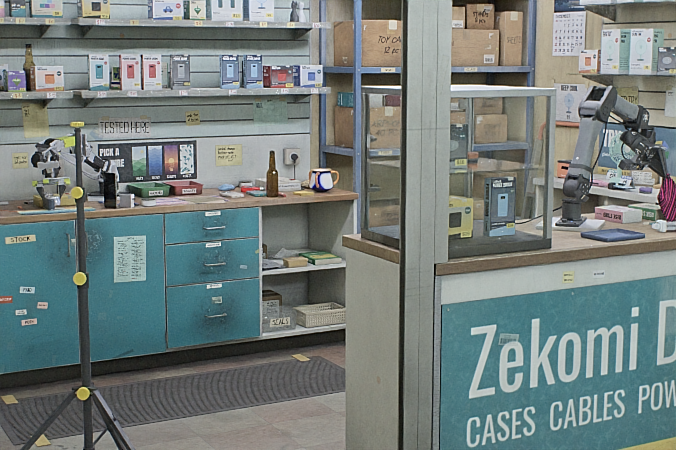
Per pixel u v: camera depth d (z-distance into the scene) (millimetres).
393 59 5747
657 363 3395
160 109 5535
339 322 5638
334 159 6070
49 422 3536
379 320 3227
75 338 4934
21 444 4175
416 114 2837
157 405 4632
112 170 5291
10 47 5147
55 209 4900
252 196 5403
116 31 5375
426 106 2848
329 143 6042
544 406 3201
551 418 3220
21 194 5270
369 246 3248
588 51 5383
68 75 5293
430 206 2896
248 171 5819
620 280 3283
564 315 3189
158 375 5074
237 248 5253
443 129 2883
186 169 5648
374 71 5636
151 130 5528
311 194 5464
